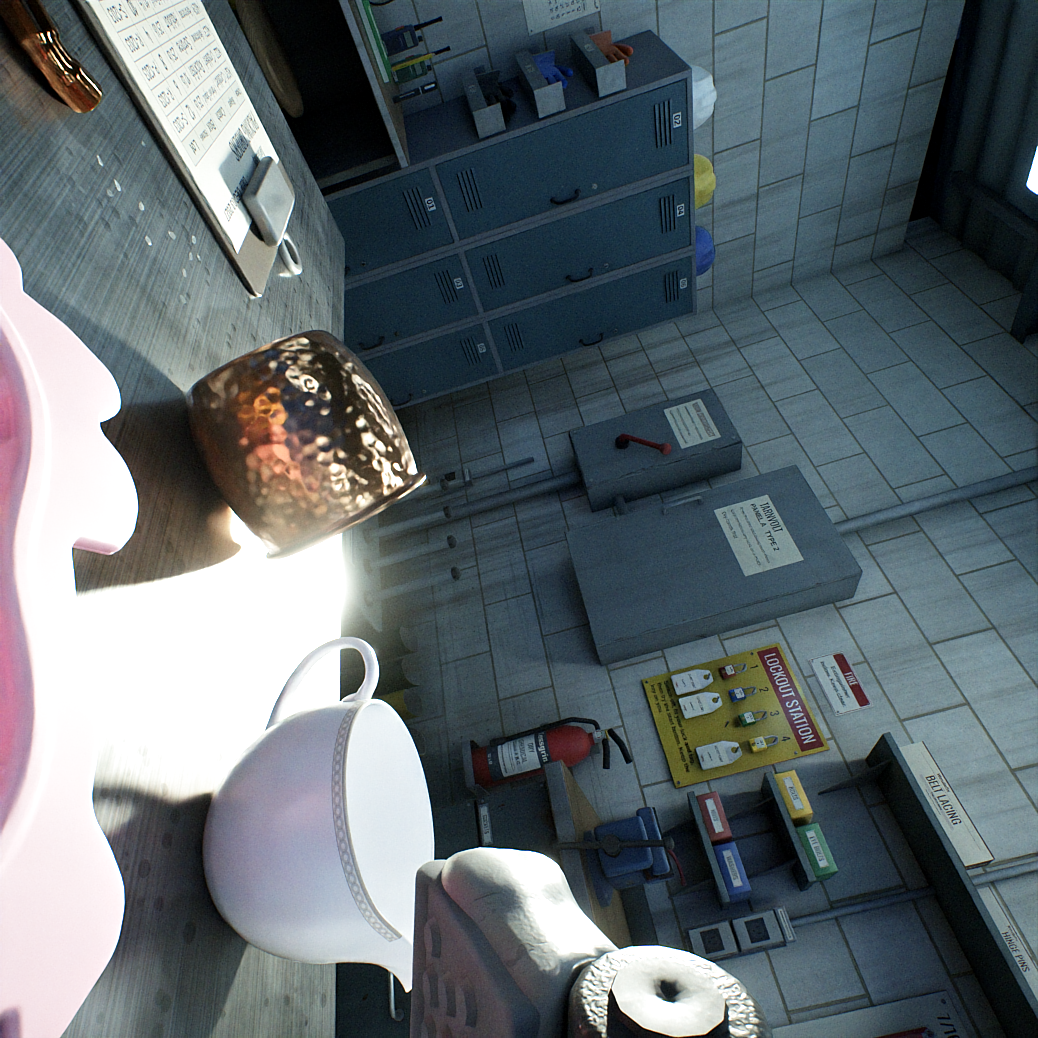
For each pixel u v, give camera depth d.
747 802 1.848
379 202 2.089
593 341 2.668
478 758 1.967
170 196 0.356
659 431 2.552
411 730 2.009
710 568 2.138
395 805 0.293
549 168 2.100
